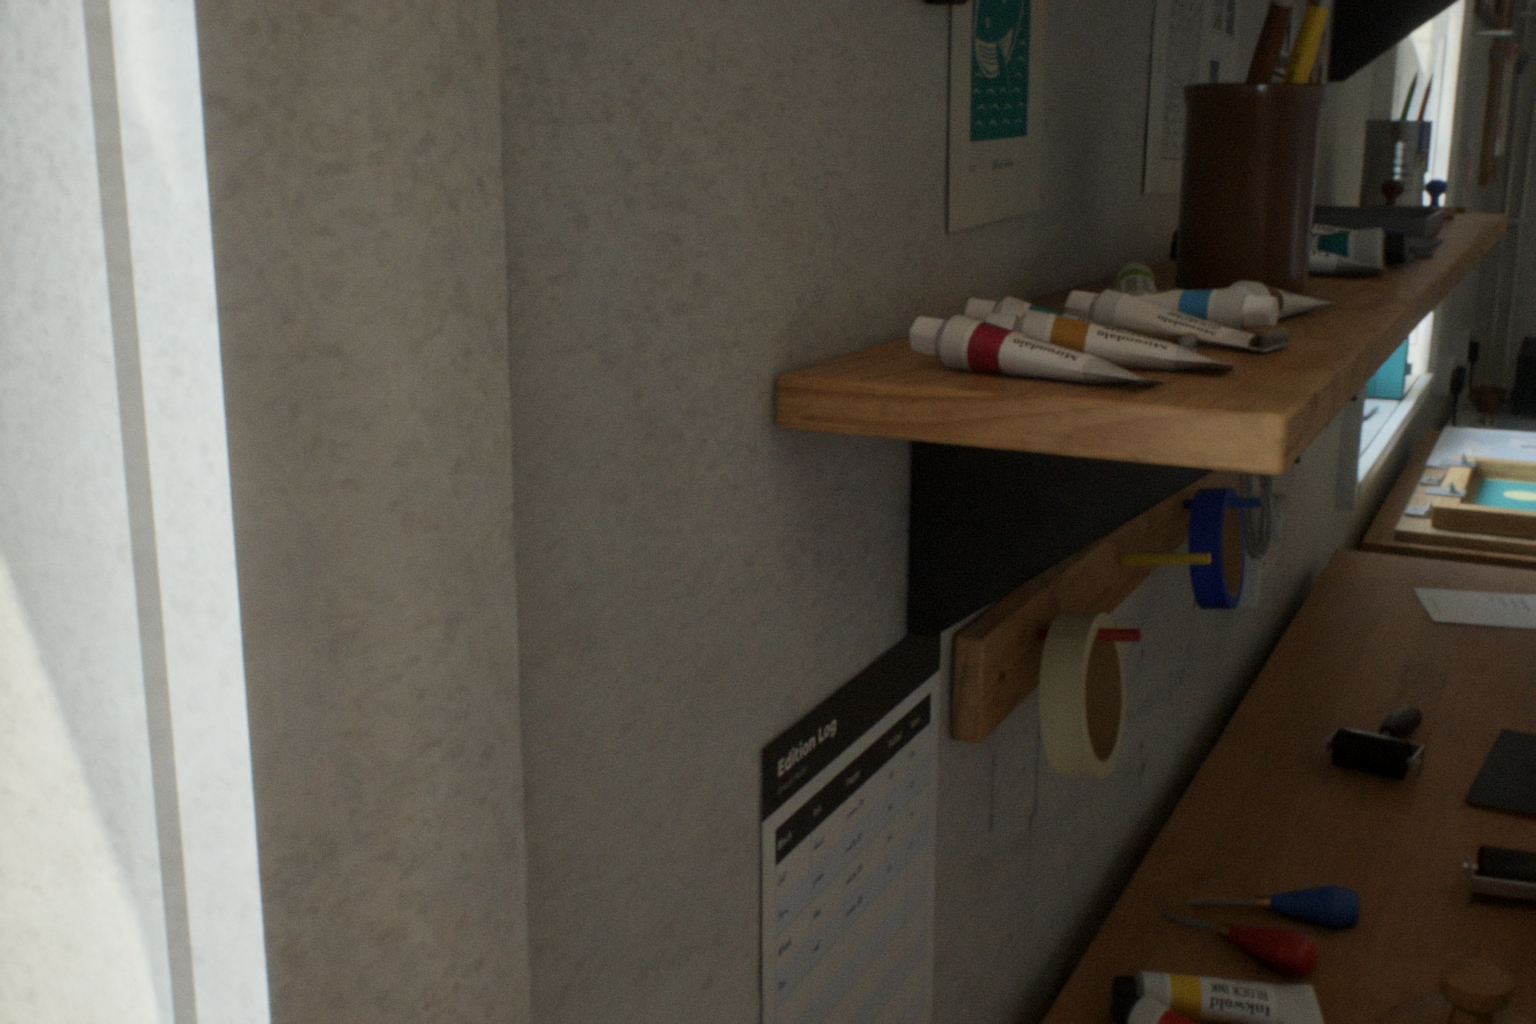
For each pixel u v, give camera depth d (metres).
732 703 0.645
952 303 0.823
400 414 0.406
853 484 0.733
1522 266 5.137
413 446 0.411
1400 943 1.145
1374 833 1.324
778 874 0.701
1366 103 2.201
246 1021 0.407
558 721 0.531
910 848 0.852
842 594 0.735
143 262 0.368
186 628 0.387
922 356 0.694
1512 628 1.875
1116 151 1.075
